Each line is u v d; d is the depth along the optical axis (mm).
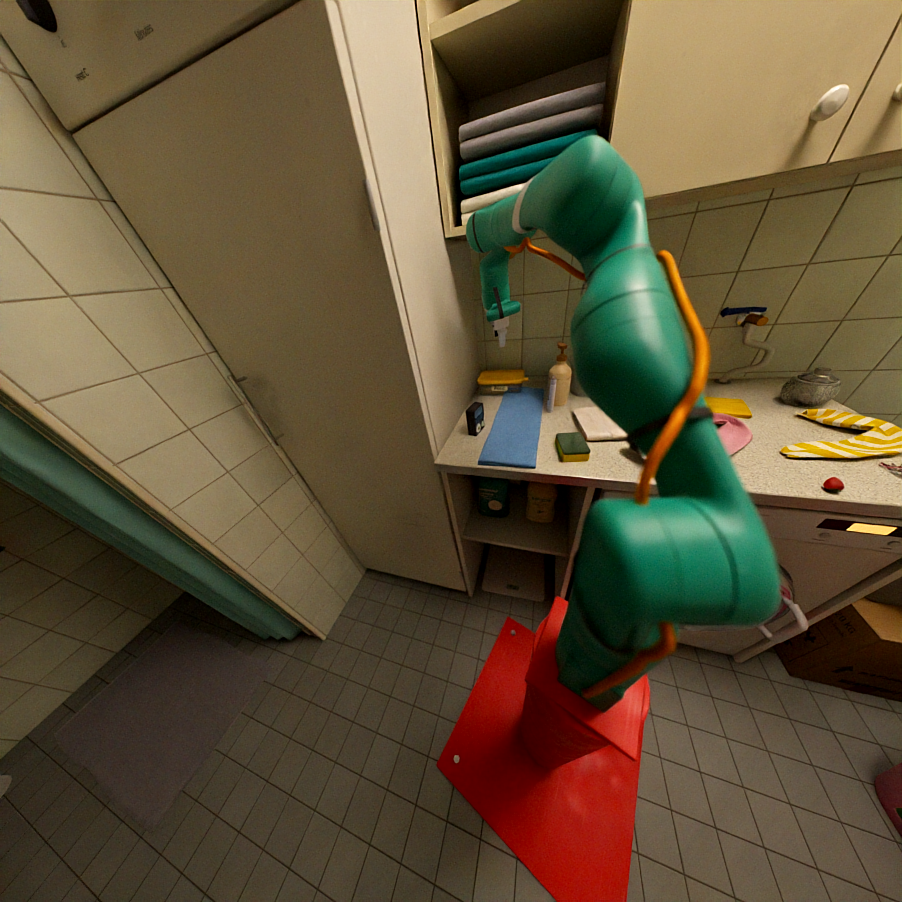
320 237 465
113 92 416
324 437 813
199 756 930
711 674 949
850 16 366
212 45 356
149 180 486
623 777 782
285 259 506
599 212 293
